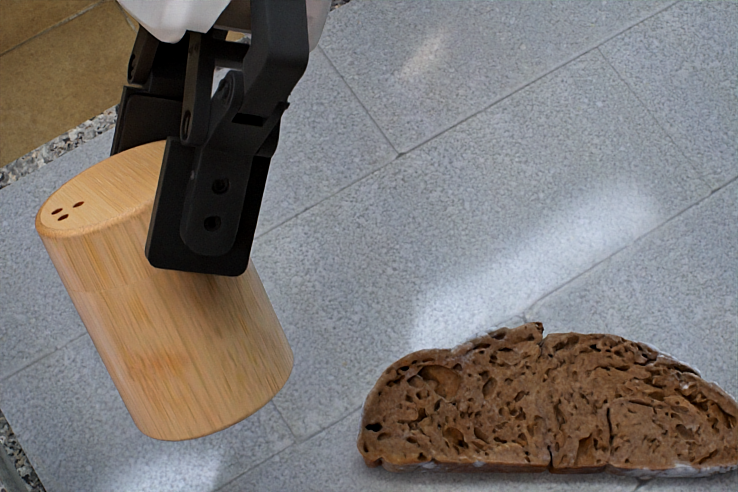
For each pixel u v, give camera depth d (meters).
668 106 0.738
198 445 0.662
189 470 0.657
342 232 0.707
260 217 0.710
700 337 0.685
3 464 0.645
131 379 0.473
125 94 0.493
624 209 0.713
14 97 1.735
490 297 0.693
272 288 0.695
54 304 0.690
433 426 0.652
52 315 0.688
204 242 0.438
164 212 0.438
